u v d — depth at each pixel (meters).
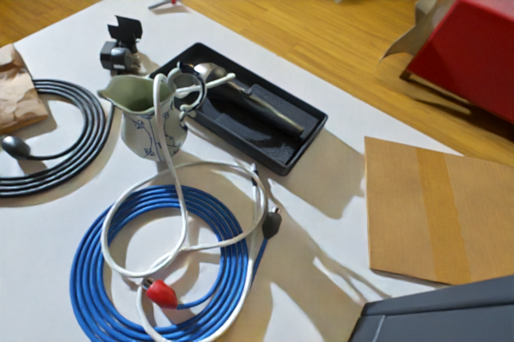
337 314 0.319
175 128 0.351
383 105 1.570
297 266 0.341
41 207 0.346
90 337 0.279
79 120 0.416
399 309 0.251
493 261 0.364
